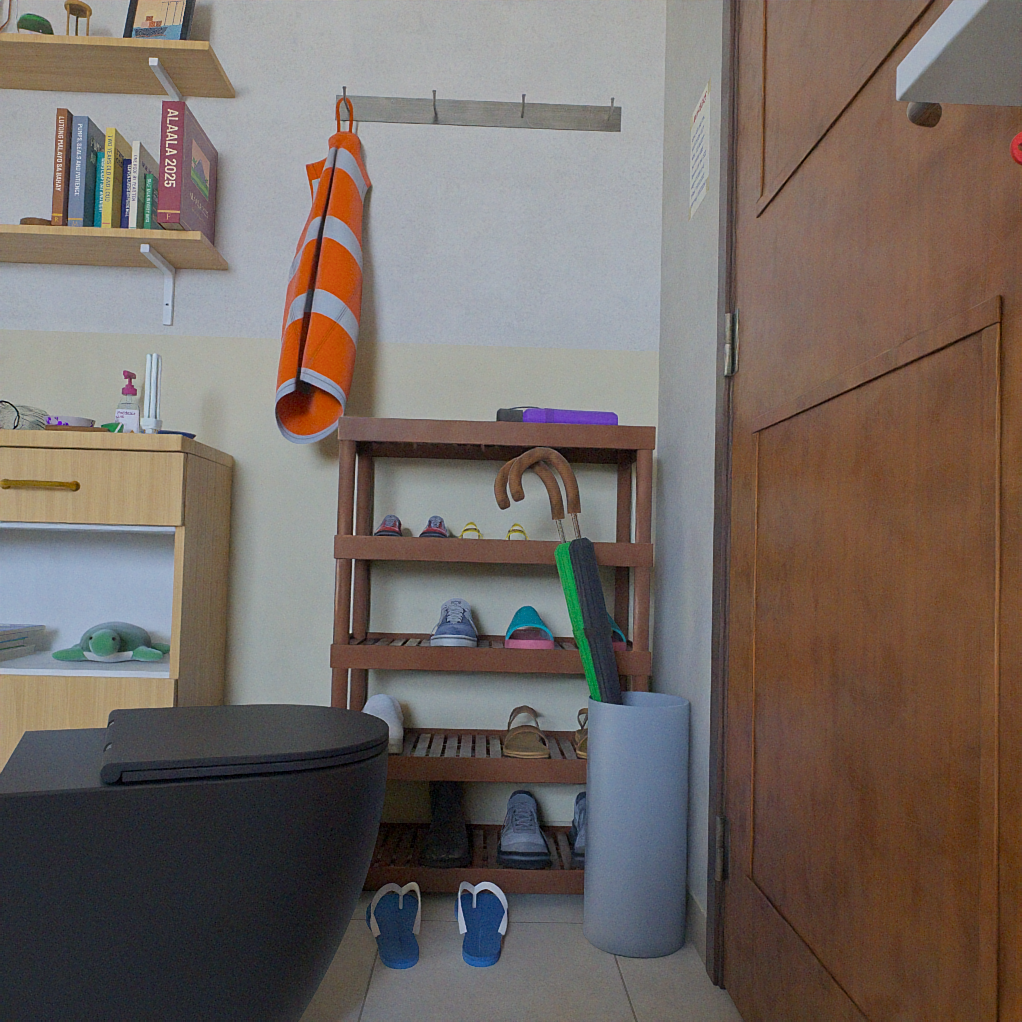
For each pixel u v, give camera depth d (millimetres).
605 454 2048
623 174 2089
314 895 1079
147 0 1988
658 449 2049
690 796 1649
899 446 859
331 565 2031
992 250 709
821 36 1097
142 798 997
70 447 1682
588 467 2058
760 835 1244
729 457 1447
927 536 800
